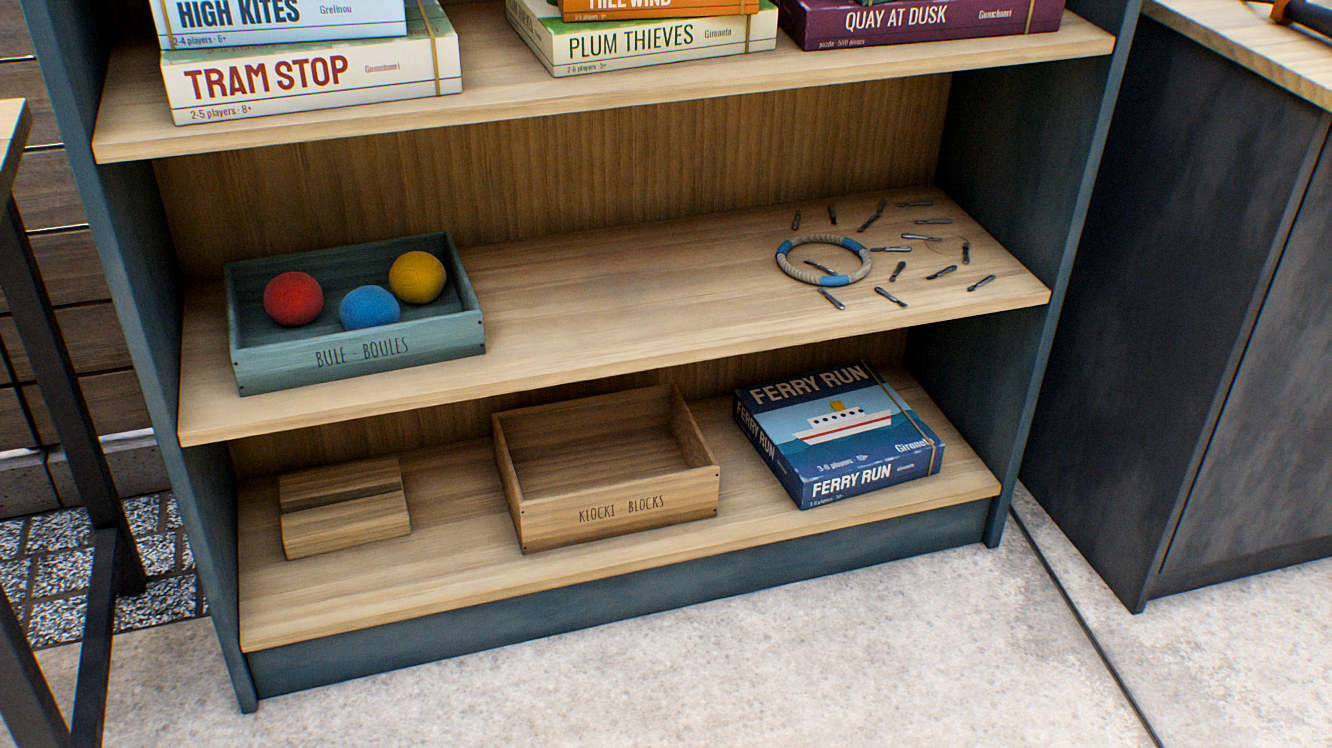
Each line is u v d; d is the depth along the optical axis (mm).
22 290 1461
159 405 1294
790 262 1657
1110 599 1810
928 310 1558
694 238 1710
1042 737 1599
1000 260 1668
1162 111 1538
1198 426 1570
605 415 1847
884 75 1327
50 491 1918
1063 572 1856
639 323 1524
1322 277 1453
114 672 1672
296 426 1368
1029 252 1641
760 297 1579
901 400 1891
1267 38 1392
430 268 1509
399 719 1611
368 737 1587
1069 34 1395
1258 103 1379
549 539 1674
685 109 1663
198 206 1536
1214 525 1702
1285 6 1415
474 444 1881
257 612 1583
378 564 1660
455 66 1206
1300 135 1327
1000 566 1865
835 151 1779
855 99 1736
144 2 1374
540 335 1498
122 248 1192
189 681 1660
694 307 1557
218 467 1629
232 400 1379
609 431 1869
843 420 1846
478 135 1593
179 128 1147
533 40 1311
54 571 1828
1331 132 1314
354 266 1567
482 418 1876
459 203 1644
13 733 1218
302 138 1171
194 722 1603
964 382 1879
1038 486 1977
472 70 1280
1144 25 1545
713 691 1657
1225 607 1799
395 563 1662
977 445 1872
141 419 1905
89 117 1136
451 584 1630
